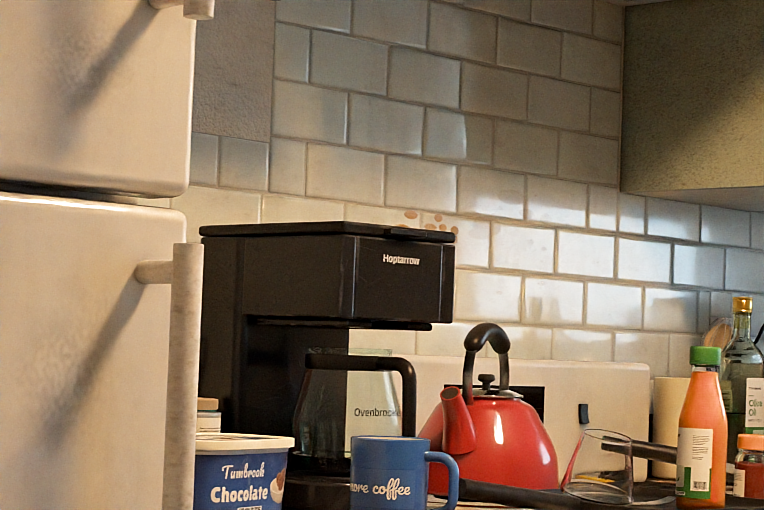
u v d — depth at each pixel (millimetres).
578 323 2939
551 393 2762
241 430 2195
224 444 1798
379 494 1846
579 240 2943
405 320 2151
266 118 2477
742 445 2360
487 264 2786
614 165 3009
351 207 2584
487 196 2788
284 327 2244
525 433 2364
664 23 2976
